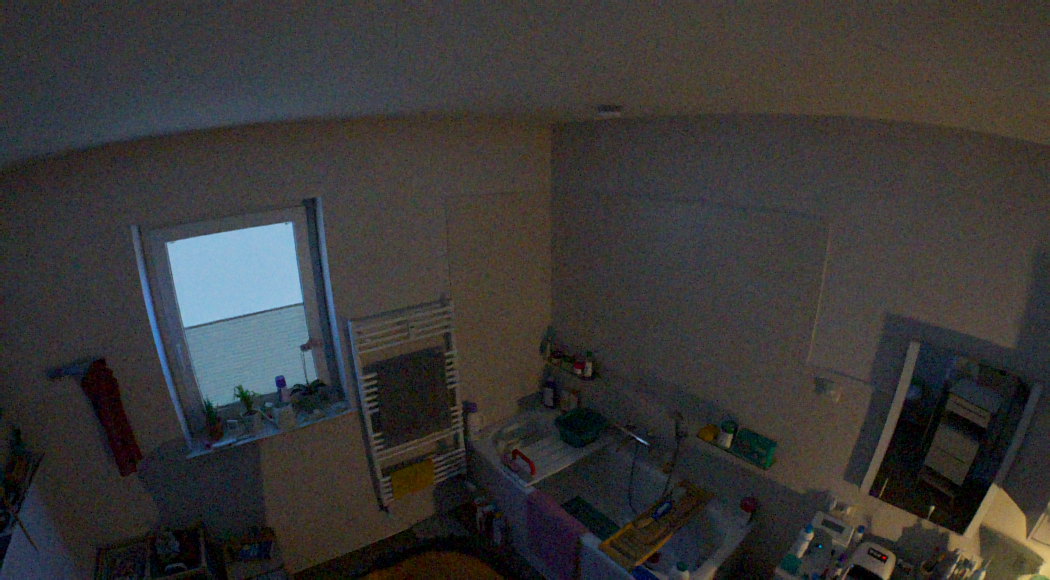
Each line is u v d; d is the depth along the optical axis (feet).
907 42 1.510
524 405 10.081
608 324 8.466
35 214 3.714
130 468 4.925
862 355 4.682
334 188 6.474
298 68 2.750
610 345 8.527
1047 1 0.538
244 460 6.418
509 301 9.088
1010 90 1.464
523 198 8.682
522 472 7.729
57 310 4.181
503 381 9.511
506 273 8.872
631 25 2.172
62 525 3.902
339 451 7.503
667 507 6.725
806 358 5.342
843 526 4.713
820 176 4.754
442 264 7.984
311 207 6.942
